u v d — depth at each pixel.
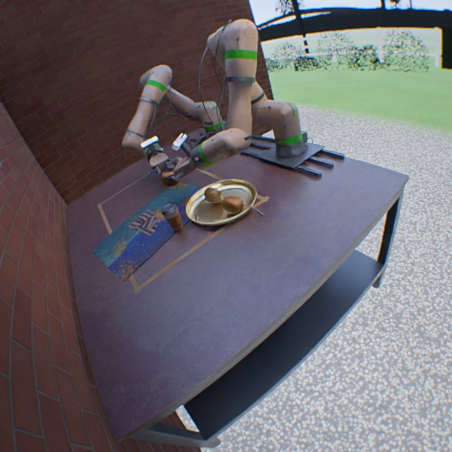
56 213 1.633
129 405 0.498
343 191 0.866
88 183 2.346
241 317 0.614
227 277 0.728
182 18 2.127
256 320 0.595
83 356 0.709
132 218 1.164
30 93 1.646
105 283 0.866
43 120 1.825
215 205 1.023
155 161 1.197
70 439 0.363
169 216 0.910
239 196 1.027
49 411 0.376
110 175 2.461
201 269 0.783
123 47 1.958
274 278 0.676
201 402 0.904
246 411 0.856
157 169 1.167
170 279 0.788
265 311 0.607
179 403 0.523
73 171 2.201
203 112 1.496
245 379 0.937
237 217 0.894
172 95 1.467
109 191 1.564
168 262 0.853
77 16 1.560
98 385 0.555
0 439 0.217
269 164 1.176
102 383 0.557
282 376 0.903
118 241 1.048
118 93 2.149
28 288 0.651
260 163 1.209
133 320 0.700
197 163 0.940
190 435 0.708
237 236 0.851
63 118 1.934
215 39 0.831
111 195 1.496
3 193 0.836
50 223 1.335
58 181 2.142
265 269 0.709
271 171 1.119
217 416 0.844
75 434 0.389
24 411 0.312
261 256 0.751
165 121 2.580
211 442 0.831
